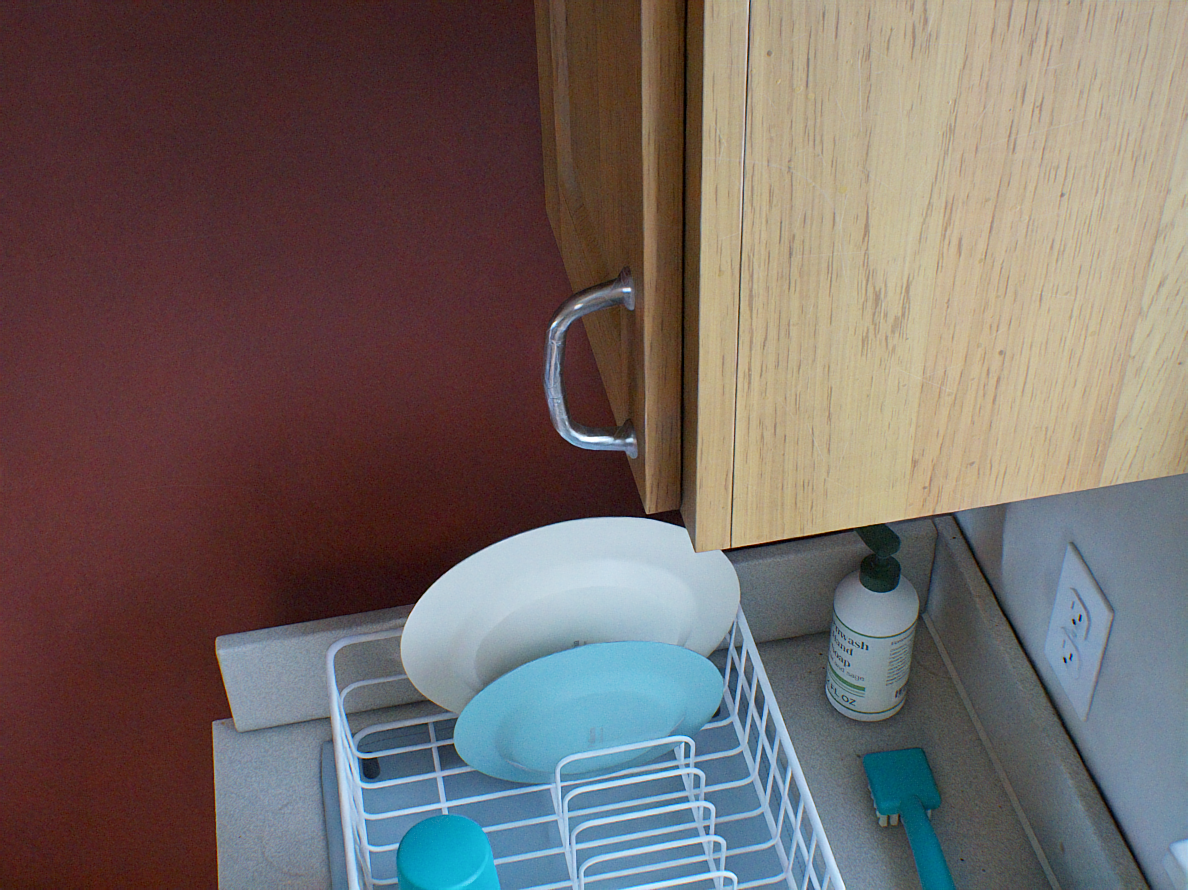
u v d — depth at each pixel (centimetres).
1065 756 120.5
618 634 122.0
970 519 136.5
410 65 118.8
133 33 113.2
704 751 133.9
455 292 132.3
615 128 81.7
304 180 123.1
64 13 111.3
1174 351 83.7
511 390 139.9
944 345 80.3
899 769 128.5
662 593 119.9
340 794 116.4
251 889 125.8
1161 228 78.3
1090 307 80.6
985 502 88.1
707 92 68.7
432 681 124.9
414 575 151.5
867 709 134.9
